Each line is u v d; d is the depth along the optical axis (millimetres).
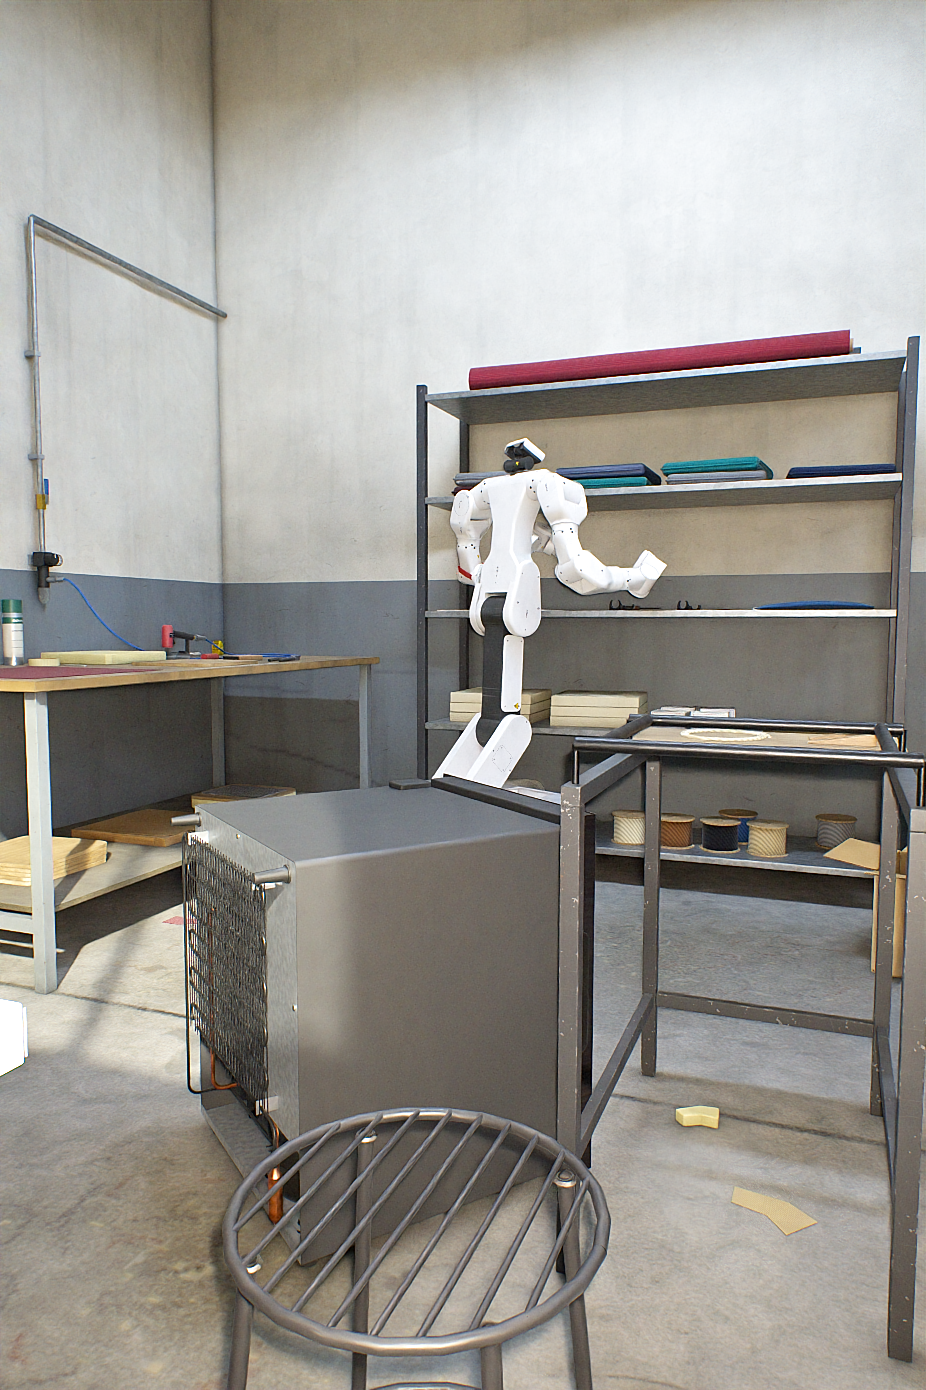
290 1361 1289
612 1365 1283
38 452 3586
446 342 4235
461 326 4204
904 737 1619
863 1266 1481
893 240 3563
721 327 3808
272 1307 696
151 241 4198
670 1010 2462
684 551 3928
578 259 3994
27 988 2604
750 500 3655
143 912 3290
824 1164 1761
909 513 3147
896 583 3598
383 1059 1489
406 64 4204
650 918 2072
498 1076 1609
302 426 4530
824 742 1779
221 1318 1368
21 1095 2014
